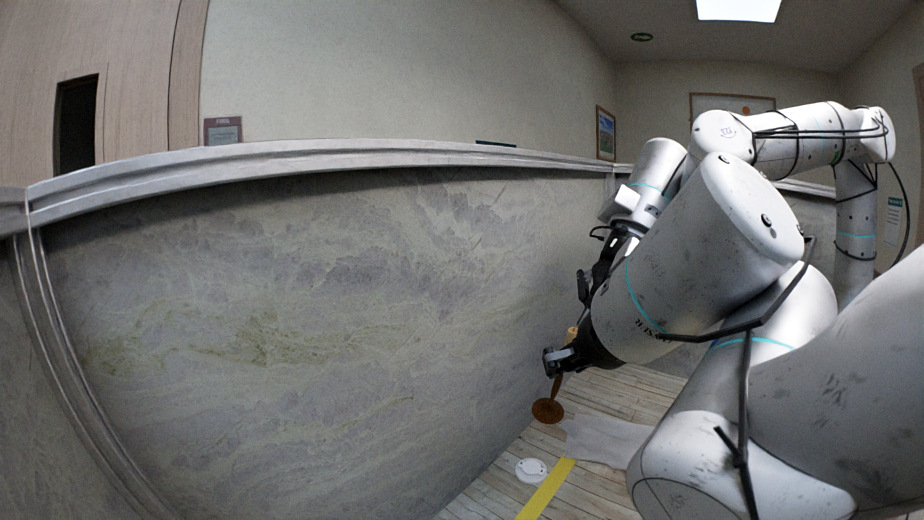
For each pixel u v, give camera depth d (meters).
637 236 0.442
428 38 0.906
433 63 0.947
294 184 0.263
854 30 0.503
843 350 0.054
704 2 1.104
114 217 0.141
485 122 1.204
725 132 0.303
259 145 0.207
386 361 0.383
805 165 0.276
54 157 0.228
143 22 0.297
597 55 2.117
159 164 0.149
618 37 1.902
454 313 0.471
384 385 0.386
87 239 0.123
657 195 0.438
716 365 0.133
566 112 1.762
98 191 0.117
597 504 0.520
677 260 0.182
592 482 0.581
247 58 0.523
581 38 1.846
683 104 2.206
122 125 0.345
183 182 0.166
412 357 0.418
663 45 1.870
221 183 0.204
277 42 0.564
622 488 0.547
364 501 0.380
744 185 0.141
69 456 0.068
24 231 0.063
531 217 0.601
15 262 0.057
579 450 0.679
